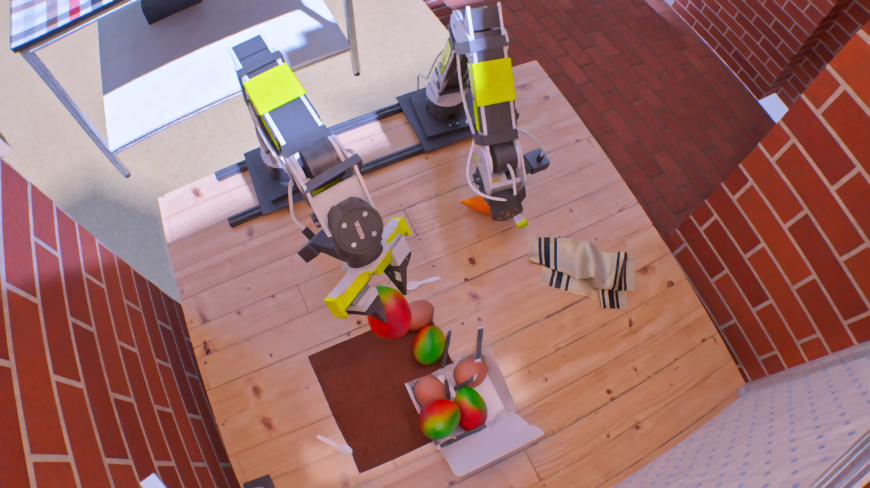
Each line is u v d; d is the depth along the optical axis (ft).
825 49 7.320
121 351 2.476
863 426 1.440
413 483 2.940
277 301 3.397
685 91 8.695
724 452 2.262
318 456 2.979
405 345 3.311
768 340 3.174
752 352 3.389
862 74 1.827
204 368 3.166
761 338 3.243
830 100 2.048
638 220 3.792
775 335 3.087
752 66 8.518
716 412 3.171
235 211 3.672
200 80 6.822
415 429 3.083
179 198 3.699
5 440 1.266
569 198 3.842
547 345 3.353
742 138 8.301
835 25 6.928
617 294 3.518
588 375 3.274
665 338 3.398
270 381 3.163
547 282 3.541
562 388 3.232
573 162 3.986
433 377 3.075
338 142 2.015
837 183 2.201
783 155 2.503
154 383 2.736
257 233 3.604
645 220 3.795
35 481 1.307
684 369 3.304
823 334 2.634
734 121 8.464
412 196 3.787
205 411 3.391
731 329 3.553
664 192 7.687
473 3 9.337
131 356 2.582
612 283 3.473
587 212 3.798
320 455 2.983
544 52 8.835
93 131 5.819
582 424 3.133
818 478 1.214
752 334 3.329
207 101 6.653
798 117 2.291
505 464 3.012
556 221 3.753
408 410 3.132
